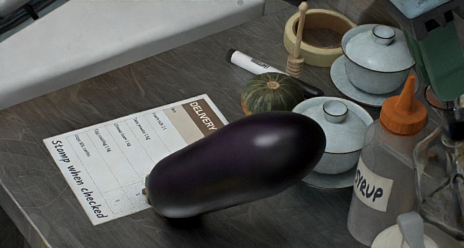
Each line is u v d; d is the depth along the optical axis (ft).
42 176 4.134
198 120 4.427
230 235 3.982
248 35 4.881
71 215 3.997
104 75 4.602
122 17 4.911
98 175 4.153
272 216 4.068
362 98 4.505
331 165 4.069
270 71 4.619
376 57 4.411
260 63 4.648
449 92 2.993
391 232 3.490
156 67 4.666
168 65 4.682
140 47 4.834
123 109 4.451
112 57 4.768
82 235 3.929
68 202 4.044
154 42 4.867
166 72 4.646
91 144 4.276
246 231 4.002
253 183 3.737
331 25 4.938
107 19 4.892
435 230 3.521
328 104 4.094
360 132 4.081
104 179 4.139
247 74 4.676
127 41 4.797
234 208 4.084
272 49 4.818
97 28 4.838
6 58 4.637
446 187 3.196
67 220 3.977
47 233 3.924
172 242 3.936
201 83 4.609
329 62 4.730
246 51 4.794
